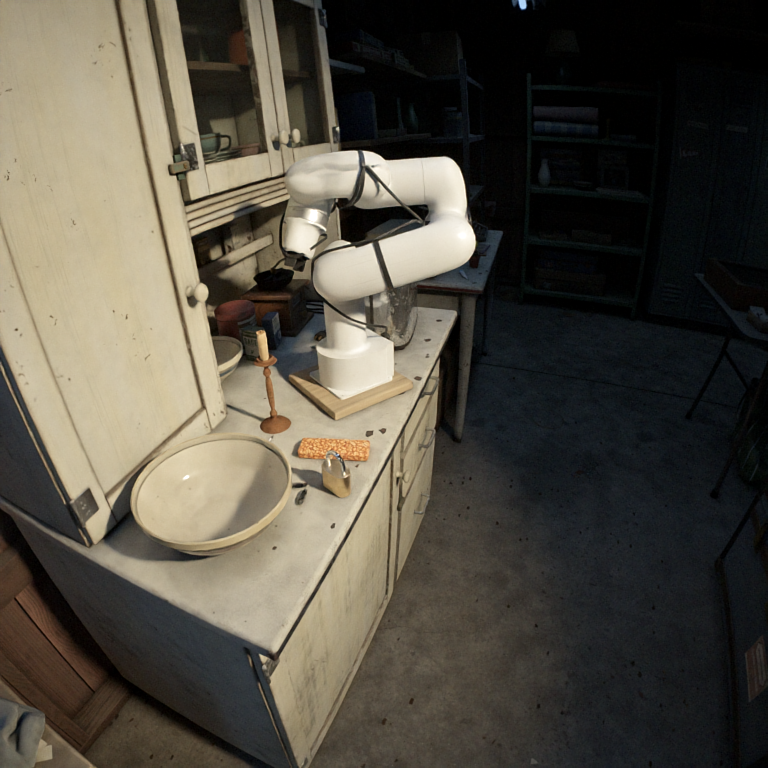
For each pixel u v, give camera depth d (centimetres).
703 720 84.1
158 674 93.0
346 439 79.0
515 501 170.2
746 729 70.7
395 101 198.0
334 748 106.7
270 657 51.1
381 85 213.4
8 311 48.0
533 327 295.8
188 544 54.3
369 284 70.7
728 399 194.7
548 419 209.5
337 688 101.7
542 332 287.9
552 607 128.9
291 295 116.3
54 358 55.6
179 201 68.6
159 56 58.7
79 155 52.0
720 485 142.8
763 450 140.4
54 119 47.5
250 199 88.3
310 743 92.2
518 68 277.0
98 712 118.2
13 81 41.4
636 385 220.7
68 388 58.4
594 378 232.9
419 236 65.3
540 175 280.0
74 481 60.8
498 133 309.7
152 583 60.2
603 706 98.4
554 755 91.8
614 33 220.7
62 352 56.6
